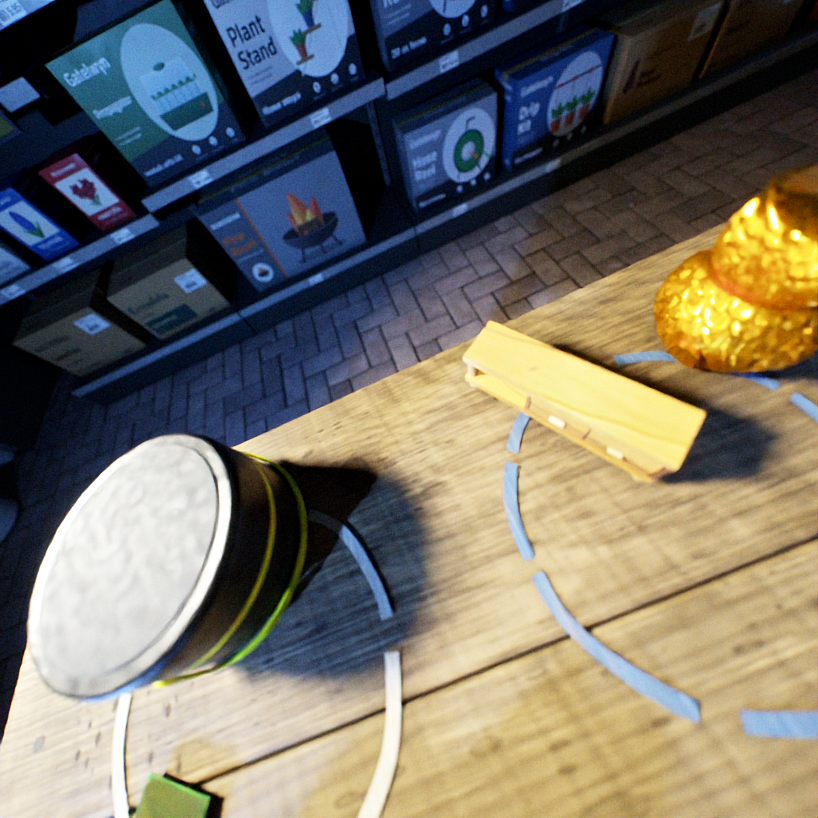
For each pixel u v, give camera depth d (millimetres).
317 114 997
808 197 114
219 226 1168
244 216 1168
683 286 158
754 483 149
